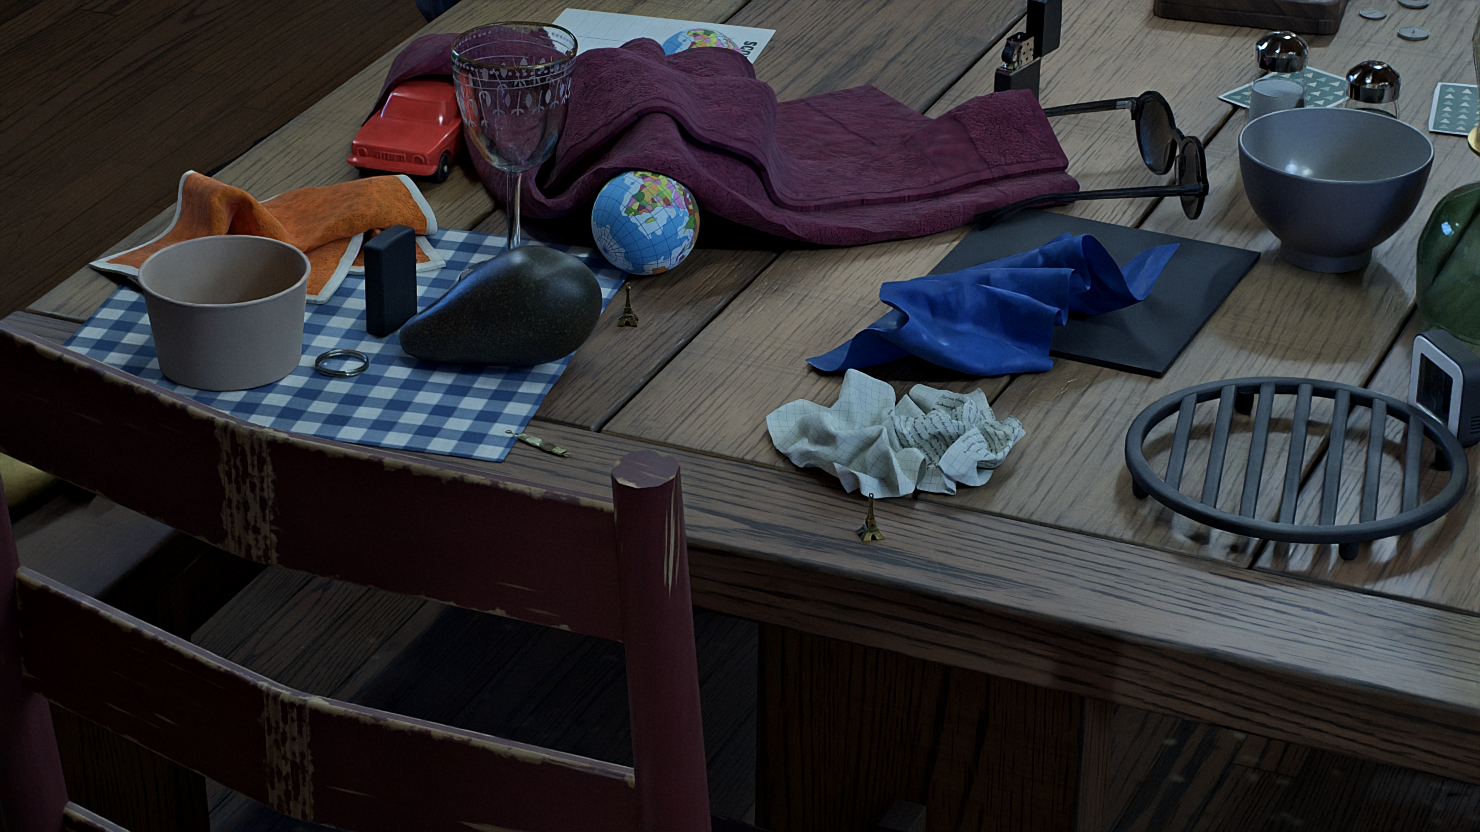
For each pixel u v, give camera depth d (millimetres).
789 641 2394
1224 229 2291
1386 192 2184
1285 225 2210
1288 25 2584
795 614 1929
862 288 2208
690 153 2245
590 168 2263
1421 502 1979
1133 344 2136
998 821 2387
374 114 2389
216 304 2044
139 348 2123
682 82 2269
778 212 2233
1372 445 1998
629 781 1635
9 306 3942
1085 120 2441
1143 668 1859
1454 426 2024
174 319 2057
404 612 3383
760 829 2248
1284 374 2114
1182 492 1987
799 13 2608
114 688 1768
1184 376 2110
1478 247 2271
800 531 1943
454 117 2356
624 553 1541
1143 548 1931
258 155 2373
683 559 1549
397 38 4639
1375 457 1986
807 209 2284
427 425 2043
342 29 4664
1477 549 1935
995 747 2364
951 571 1907
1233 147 2405
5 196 4195
